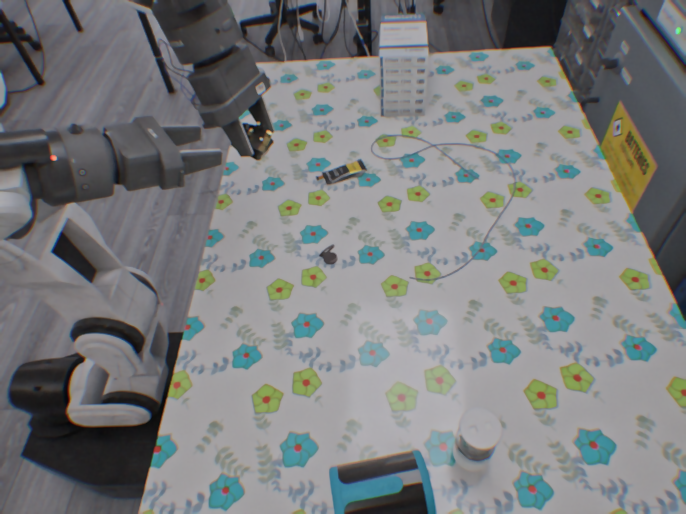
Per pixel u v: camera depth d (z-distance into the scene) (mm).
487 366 733
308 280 855
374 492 557
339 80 1244
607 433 661
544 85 1171
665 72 1090
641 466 632
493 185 971
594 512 603
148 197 2227
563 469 636
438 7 3083
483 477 637
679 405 678
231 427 700
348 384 729
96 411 1252
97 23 3371
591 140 1036
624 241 862
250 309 825
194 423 708
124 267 1020
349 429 687
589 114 1480
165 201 2203
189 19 572
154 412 1312
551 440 660
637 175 1217
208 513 632
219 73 616
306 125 1135
